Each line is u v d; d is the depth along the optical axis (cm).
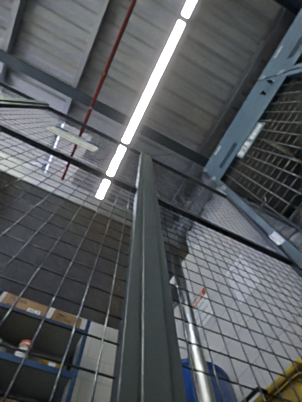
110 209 85.8
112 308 95.0
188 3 244.0
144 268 54.6
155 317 42.8
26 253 84.7
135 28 316.4
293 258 72.0
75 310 94.9
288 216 152.7
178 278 73.0
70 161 103.9
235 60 331.3
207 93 347.9
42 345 223.6
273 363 120.3
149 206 93.3
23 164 84.3
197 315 199.3
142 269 54.4
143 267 54.8
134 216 81.5
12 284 89.4
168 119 357.3
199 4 309.4
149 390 30.9
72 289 91.1
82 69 313.8
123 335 37.6
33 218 79.9
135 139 366.2
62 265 87.0
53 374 182.4
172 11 311.7
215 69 334.6
